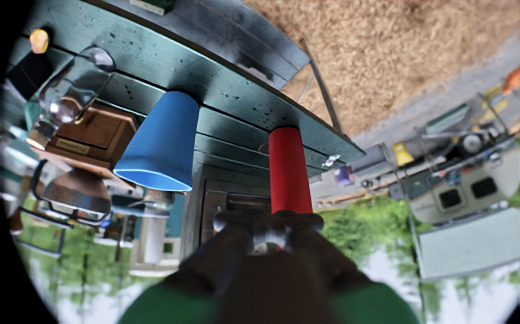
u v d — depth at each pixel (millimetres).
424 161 3375
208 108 171
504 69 637
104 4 53
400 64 827
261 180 417
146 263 1779
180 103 129
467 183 1778
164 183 134
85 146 102
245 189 360
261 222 83
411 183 2720
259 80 153
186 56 109
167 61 108
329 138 260
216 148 259
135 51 91
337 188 4781
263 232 79
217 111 179
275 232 79
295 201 159
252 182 393
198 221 257
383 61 819
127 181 163
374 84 1000
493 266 478
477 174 1654
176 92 133
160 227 668
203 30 415
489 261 569
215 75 132
